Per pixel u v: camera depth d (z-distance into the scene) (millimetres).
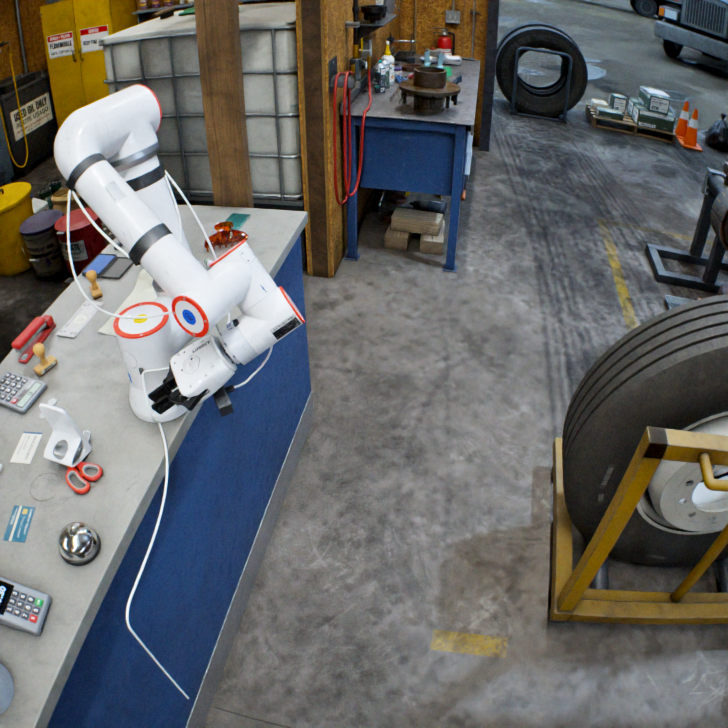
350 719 1532
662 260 3561
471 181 4397
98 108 925
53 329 1440
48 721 706
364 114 2868
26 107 4666
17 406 1196
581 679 1586
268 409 1877
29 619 793
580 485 1615
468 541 2035
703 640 1620
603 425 1466
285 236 1777
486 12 4195
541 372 2722
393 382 2680
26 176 4927
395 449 2378
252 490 1806
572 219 3951
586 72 5410
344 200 3089
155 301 1160
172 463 1224
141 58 2697
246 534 1789
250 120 2866
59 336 1416
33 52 5076
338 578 1929
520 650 1692
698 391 1296
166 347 1119
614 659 1626
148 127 1016
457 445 2389
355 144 3037
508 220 3900
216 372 1038
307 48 2514
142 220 921
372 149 3079
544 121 5755
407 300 3166
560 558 1786
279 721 1522
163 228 940
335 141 2777
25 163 4850
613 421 1443
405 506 2162
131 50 2694
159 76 2760
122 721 1009
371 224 3828
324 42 2482
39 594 837
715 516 1565
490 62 4403
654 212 4133
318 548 2023
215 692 1586
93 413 1205
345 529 2086
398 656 1700
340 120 2965
